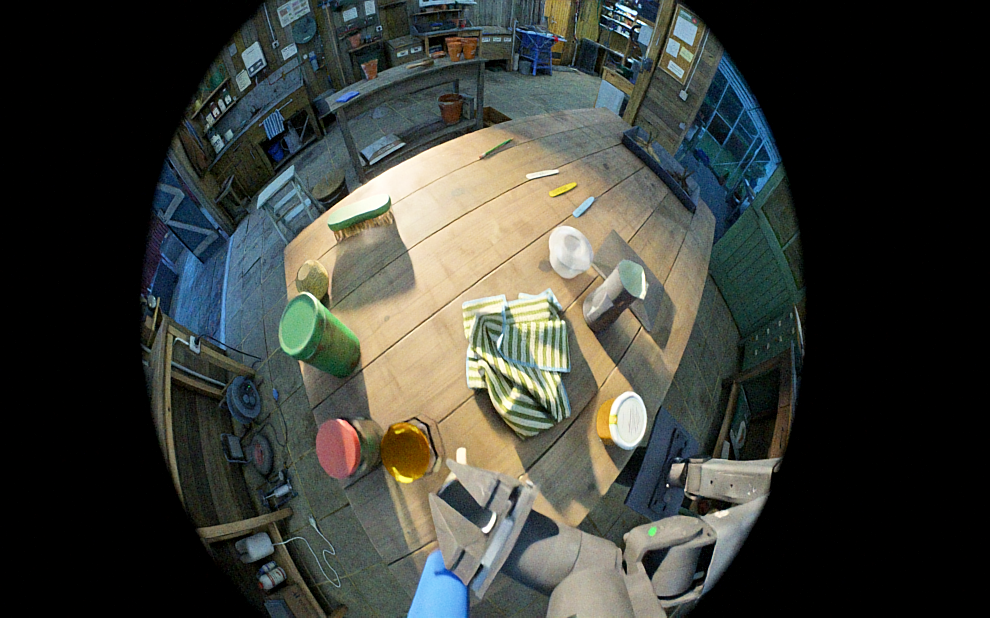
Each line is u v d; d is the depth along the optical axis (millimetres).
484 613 640
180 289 1371
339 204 533
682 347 387
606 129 764
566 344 376
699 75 614
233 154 1282
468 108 1599
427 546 263
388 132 2094
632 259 460
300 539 711
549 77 3205
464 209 511
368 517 275
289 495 818
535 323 380
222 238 1513
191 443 411
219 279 1401
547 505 291
